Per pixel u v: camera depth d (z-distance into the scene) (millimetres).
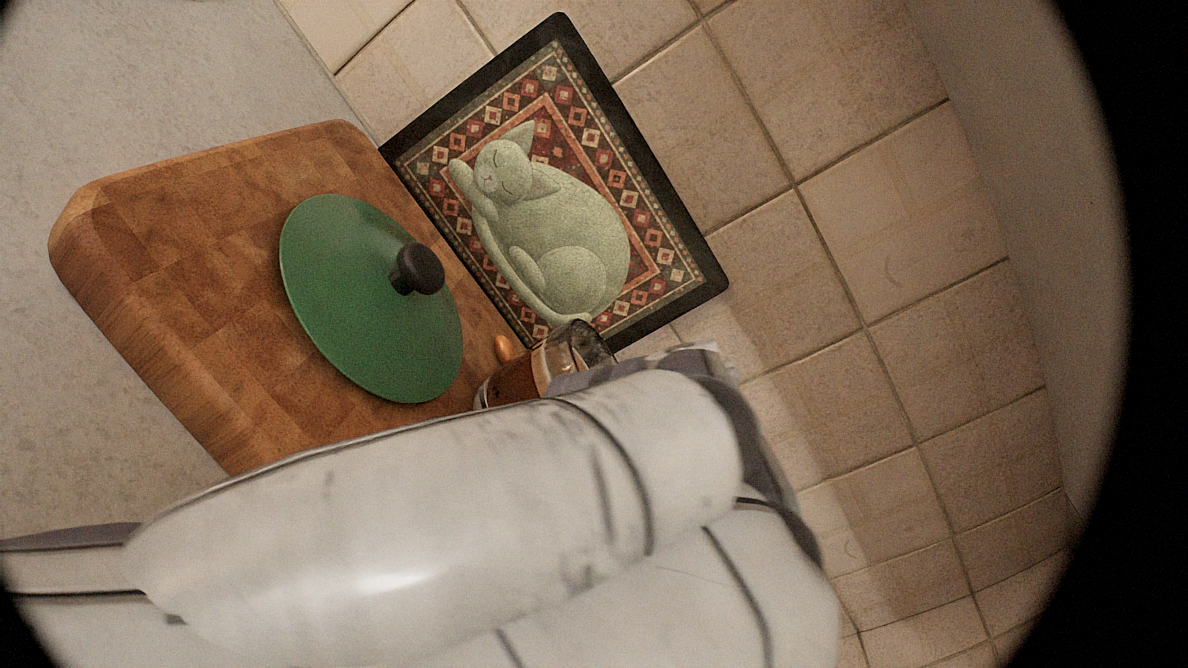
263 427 223
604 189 458
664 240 468
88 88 256
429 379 318
